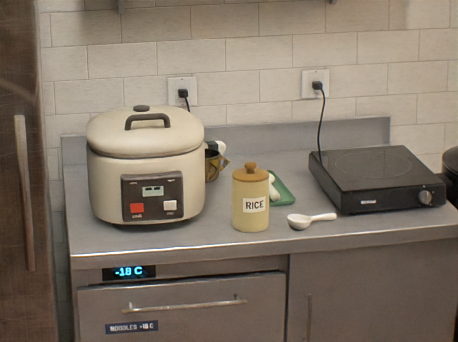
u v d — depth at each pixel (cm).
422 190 254.2
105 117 258.3
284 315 250.2
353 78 301.7
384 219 250.3
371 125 304.4
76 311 246.5
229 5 291.8
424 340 256.8
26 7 205.6
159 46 293.2
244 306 248.2
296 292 248.6
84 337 246.3
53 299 224.9
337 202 255.8
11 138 213.0
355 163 271.9
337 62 299.8
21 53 208.1
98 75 293.8
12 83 209.7
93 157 250.1
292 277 247.3
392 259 248.8
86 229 252.0
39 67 222.7
